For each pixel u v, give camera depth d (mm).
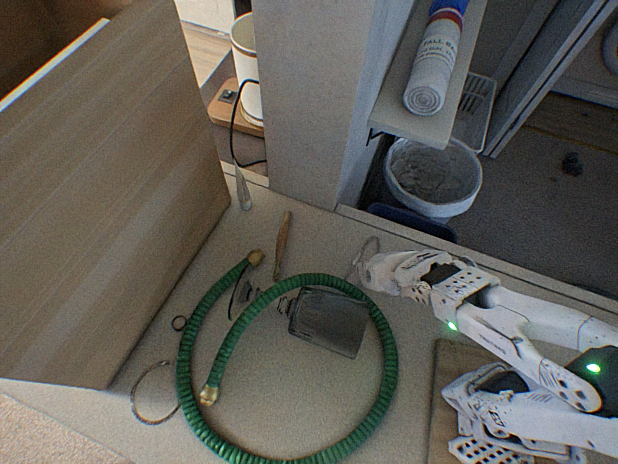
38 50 385
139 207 352
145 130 317
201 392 414
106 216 314
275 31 331
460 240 1573
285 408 429
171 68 316
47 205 254
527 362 237
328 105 381
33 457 1165
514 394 281
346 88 354
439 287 307
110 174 299
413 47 658
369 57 349
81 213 286
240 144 772
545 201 1679
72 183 266
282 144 468
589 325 238
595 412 210
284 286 439
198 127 392
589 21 1168
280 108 413
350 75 339
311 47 330
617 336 225
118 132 288
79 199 279
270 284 501
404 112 580
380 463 405
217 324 474
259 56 362
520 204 1668
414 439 417
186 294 492
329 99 374
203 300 472
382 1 305
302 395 436
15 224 237
